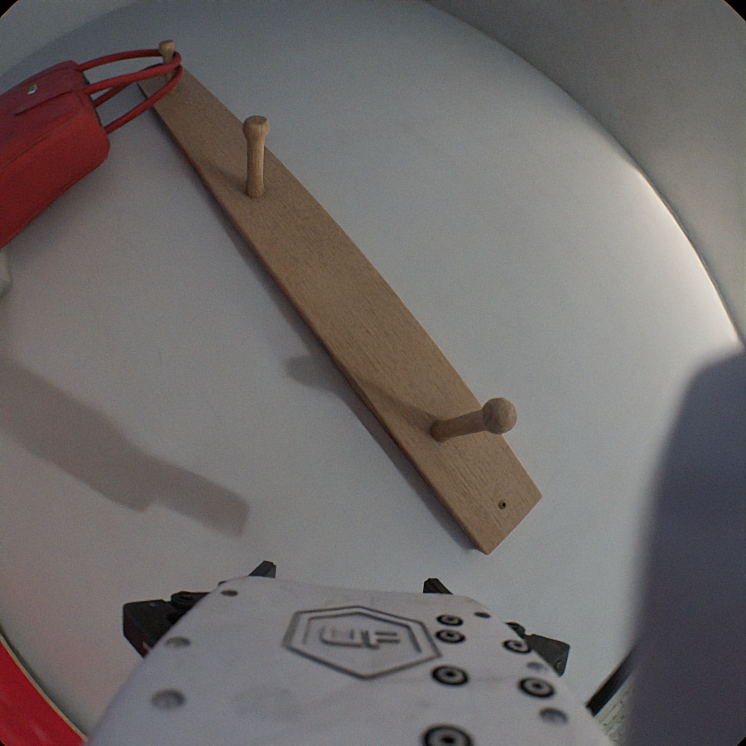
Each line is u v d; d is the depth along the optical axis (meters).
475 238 0.319
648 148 0.445
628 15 0.240
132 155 0.267
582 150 0.433
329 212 0.293
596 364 0.320
